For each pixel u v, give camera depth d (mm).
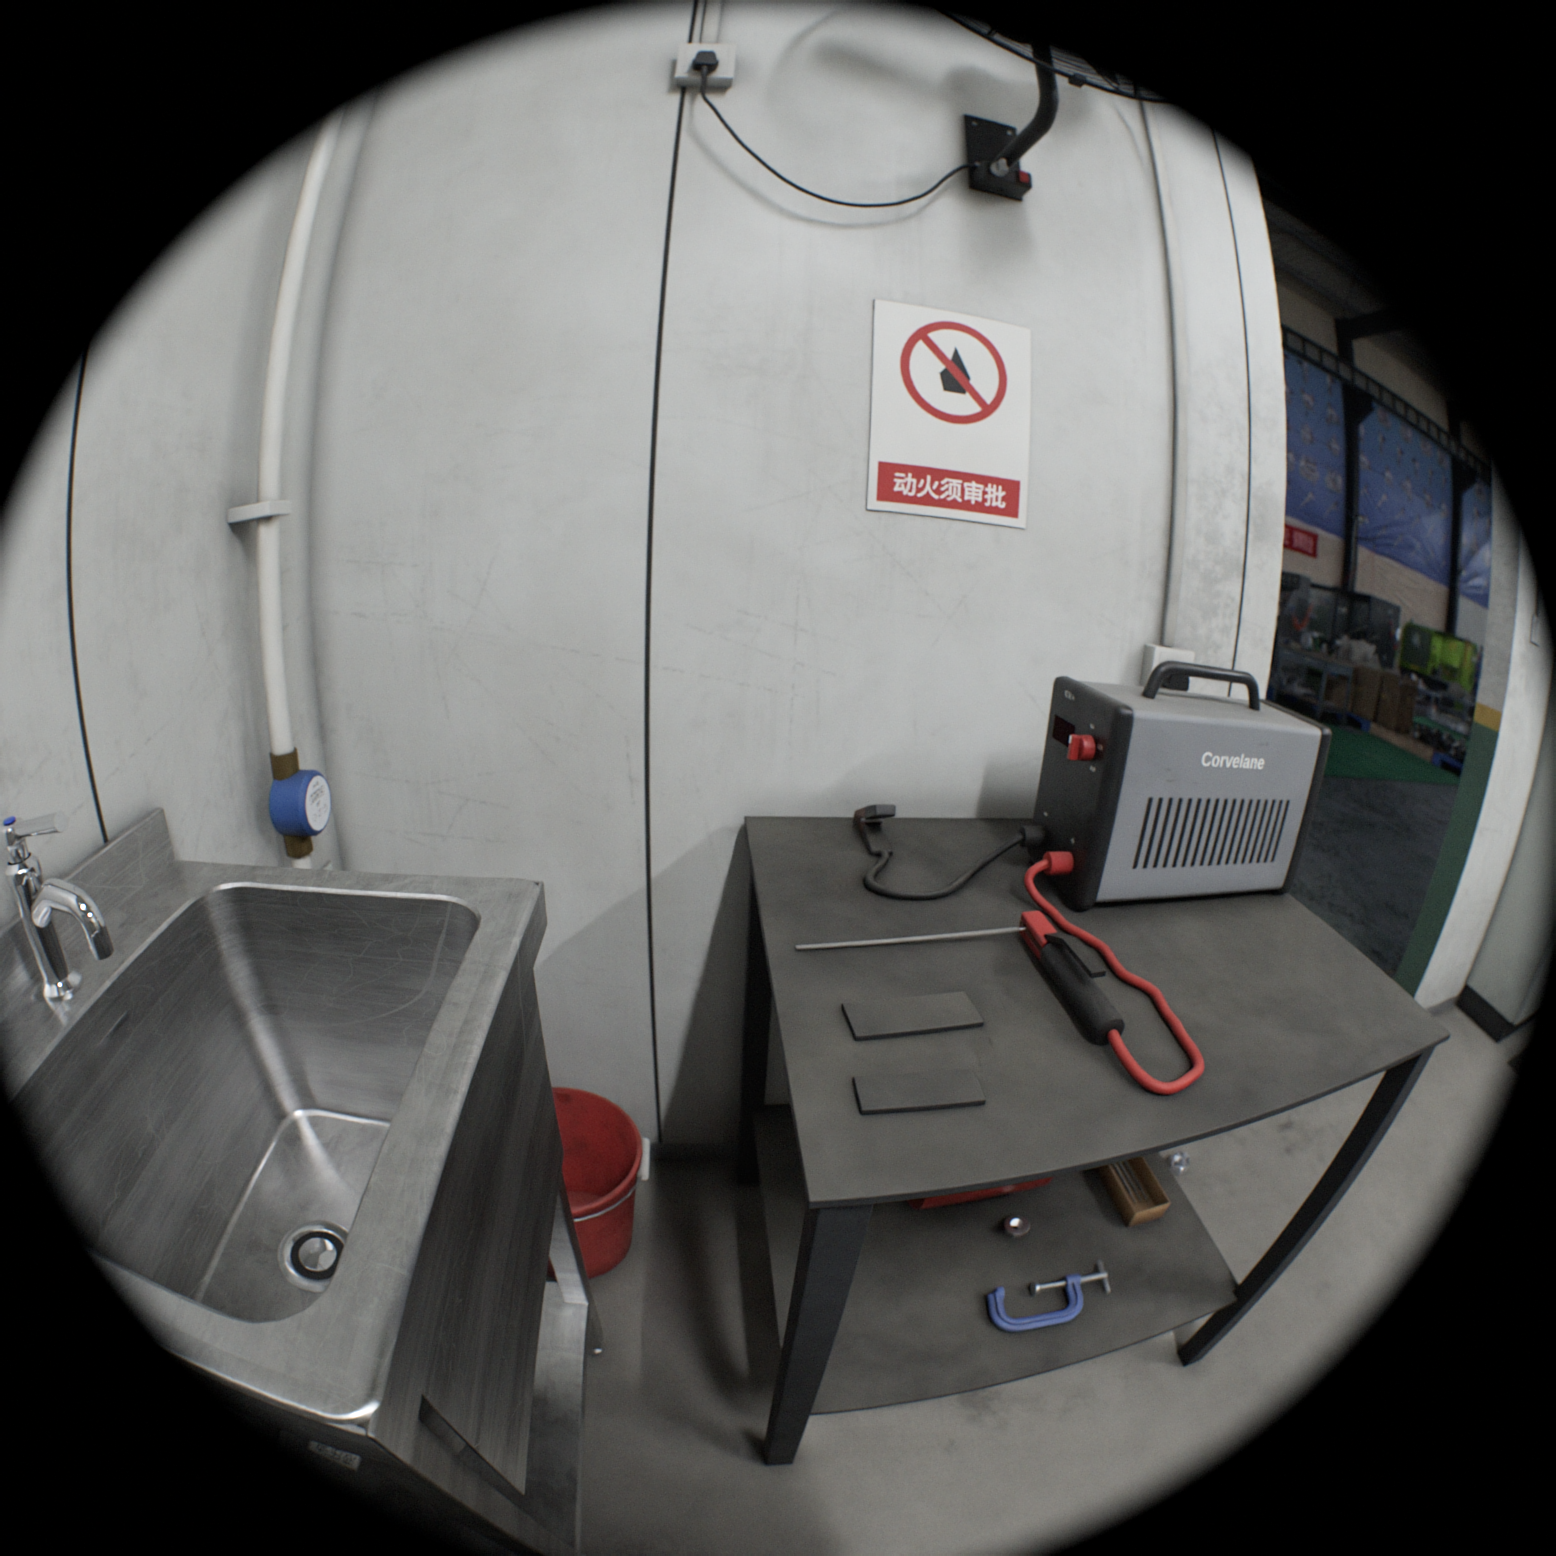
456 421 844
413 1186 295
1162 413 898
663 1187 1258
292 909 573
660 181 733
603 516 916
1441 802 3889
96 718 461
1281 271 9074
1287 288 9636
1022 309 836
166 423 481
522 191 716
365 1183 571
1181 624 1025
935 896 834
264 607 707
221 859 703
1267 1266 673
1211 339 846
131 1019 404
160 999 451
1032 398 889
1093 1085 527
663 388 858
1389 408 9821
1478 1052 1310
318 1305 213
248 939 577
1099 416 900
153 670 551
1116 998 643
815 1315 507
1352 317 9366
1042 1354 706
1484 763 1250
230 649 705
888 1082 535
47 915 326
